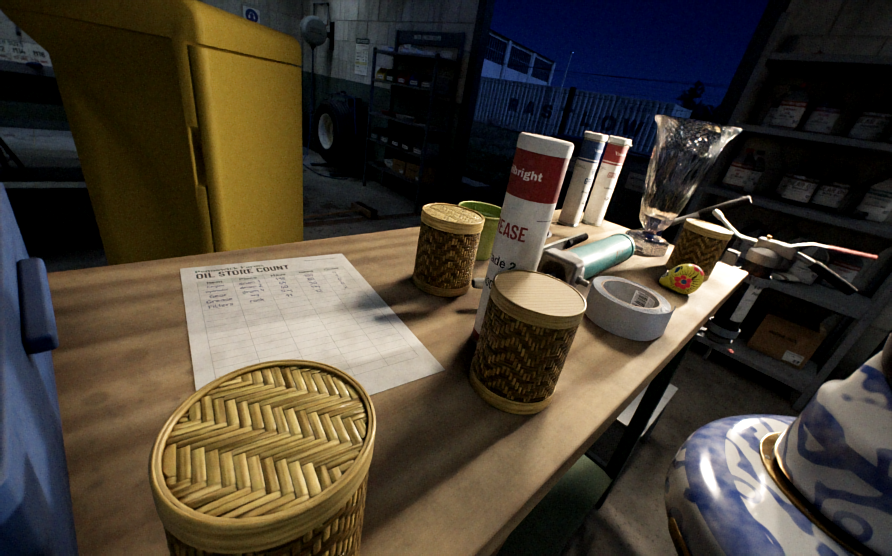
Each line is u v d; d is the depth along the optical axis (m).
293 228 2.231
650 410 1.088
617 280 0.578
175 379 0.313
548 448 0.319
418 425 0.316
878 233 1.691
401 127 4.304
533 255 0.378
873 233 1.701
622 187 3.750
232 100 1.459
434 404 0.340
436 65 3.343
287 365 0.200
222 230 1.552
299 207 2.268
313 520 0.140
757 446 0.420
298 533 0.139
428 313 0.478
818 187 2.115
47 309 0.223
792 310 2.288
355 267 0.556
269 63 1.677
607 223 1.106
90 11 1.237
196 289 0.432
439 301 0.511
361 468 0.157
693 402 1.904
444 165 3.915
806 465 0.362
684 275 0.681
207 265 0.485
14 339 0.183
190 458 0.146
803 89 1.954
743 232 2.282
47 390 0.237
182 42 1.263
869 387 0.350
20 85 4.005
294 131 2.032
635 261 0.827
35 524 0.135
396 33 4.026
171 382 0.309
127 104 1.368
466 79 3.499
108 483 0.234
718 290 0.756
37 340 0.203
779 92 2.157
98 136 1.438
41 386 0.220
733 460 0.398
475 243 0.509
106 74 1.329
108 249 1.642
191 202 1.518
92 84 1.344
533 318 0.305
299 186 2.217
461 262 0.506
